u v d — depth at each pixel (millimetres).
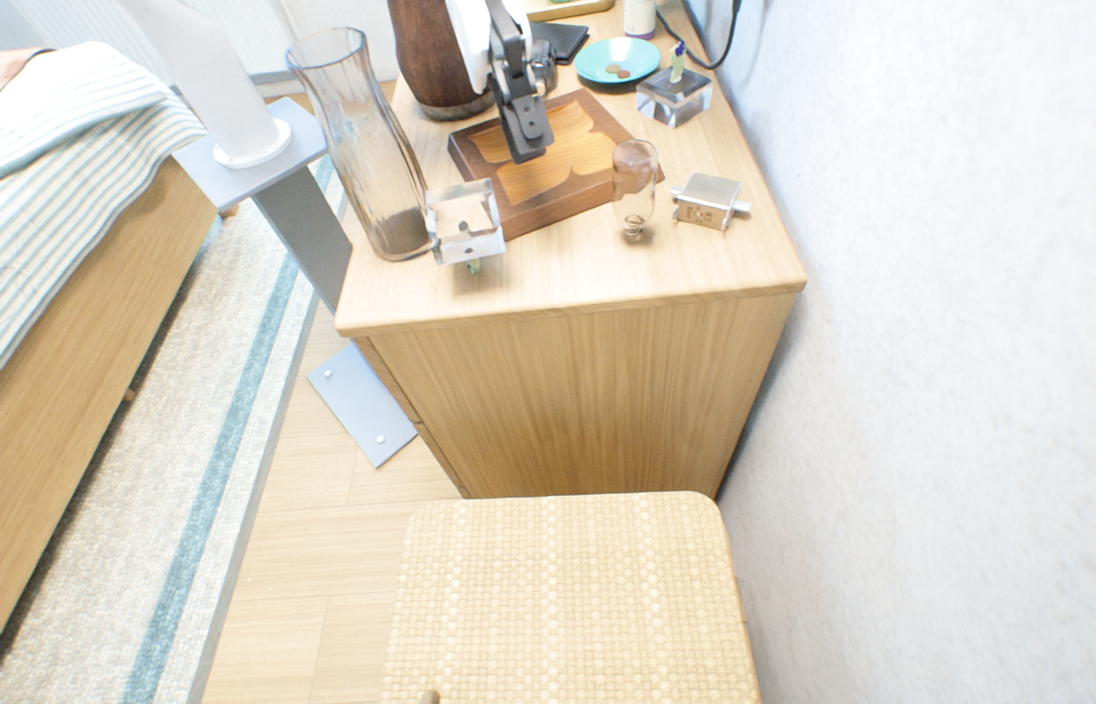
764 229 519
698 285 486
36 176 1225
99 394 1350
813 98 470
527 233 554
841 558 504
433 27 606
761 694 831
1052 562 267
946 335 328
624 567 532
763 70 577
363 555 1164
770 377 650
